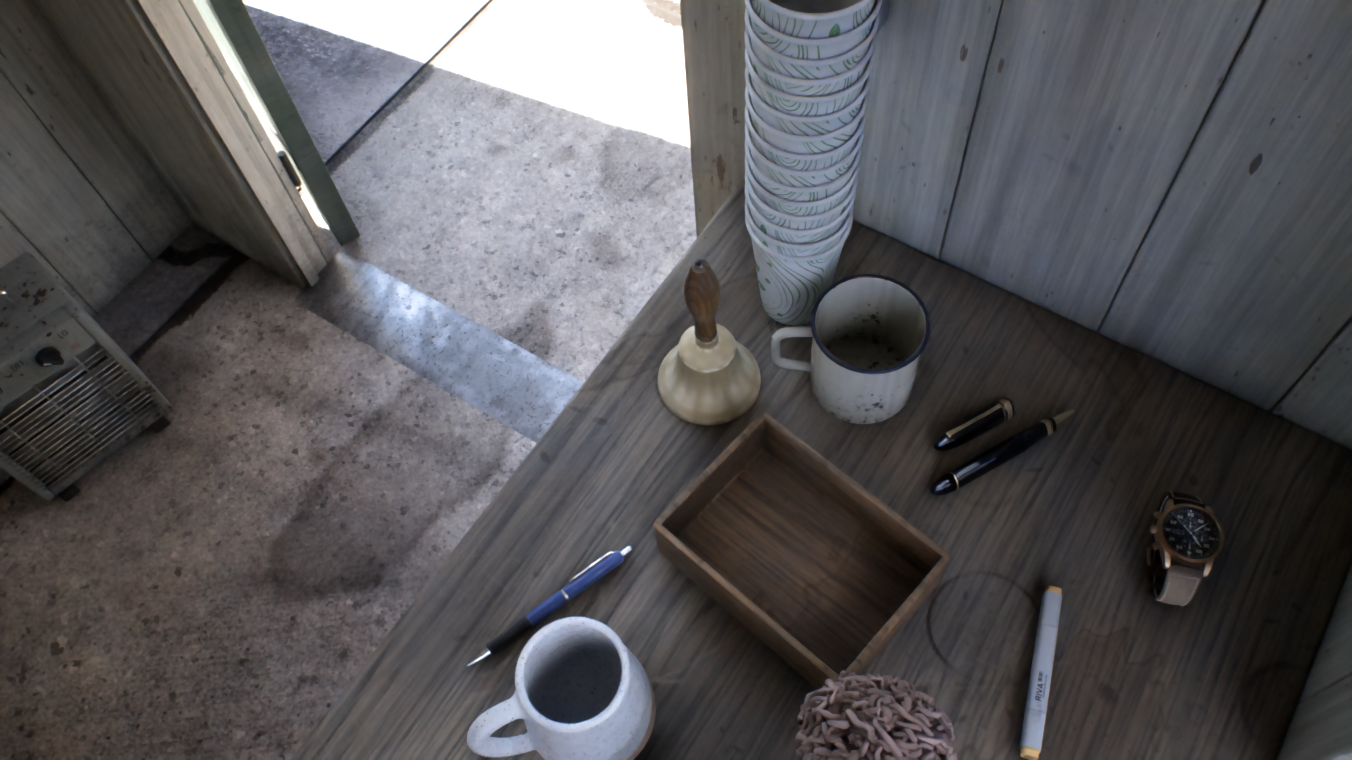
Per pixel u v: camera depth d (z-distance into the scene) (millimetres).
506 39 2386
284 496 1872
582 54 2354
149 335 2046
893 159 871
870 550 803
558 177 2190
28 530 1861
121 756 1670
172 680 1724
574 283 2062
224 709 1698
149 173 2026
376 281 2079
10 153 1774
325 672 1720
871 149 876
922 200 889
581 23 2400
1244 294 774
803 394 875
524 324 2022
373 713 766
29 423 1732
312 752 755
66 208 1910
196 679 1723
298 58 2384
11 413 1696
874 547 804
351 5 2458
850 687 635
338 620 1760
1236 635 767
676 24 2386
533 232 2125
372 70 2356
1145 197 756
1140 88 690
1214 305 799
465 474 1877
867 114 847
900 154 861
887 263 933
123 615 1780
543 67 2340
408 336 2015
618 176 2184
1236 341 814
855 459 845
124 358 1794
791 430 860
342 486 1876
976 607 784
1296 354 791
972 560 802
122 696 1715
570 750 664
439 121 2277
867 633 773
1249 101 655
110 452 1898
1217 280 778
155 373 2004
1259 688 748
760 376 882
